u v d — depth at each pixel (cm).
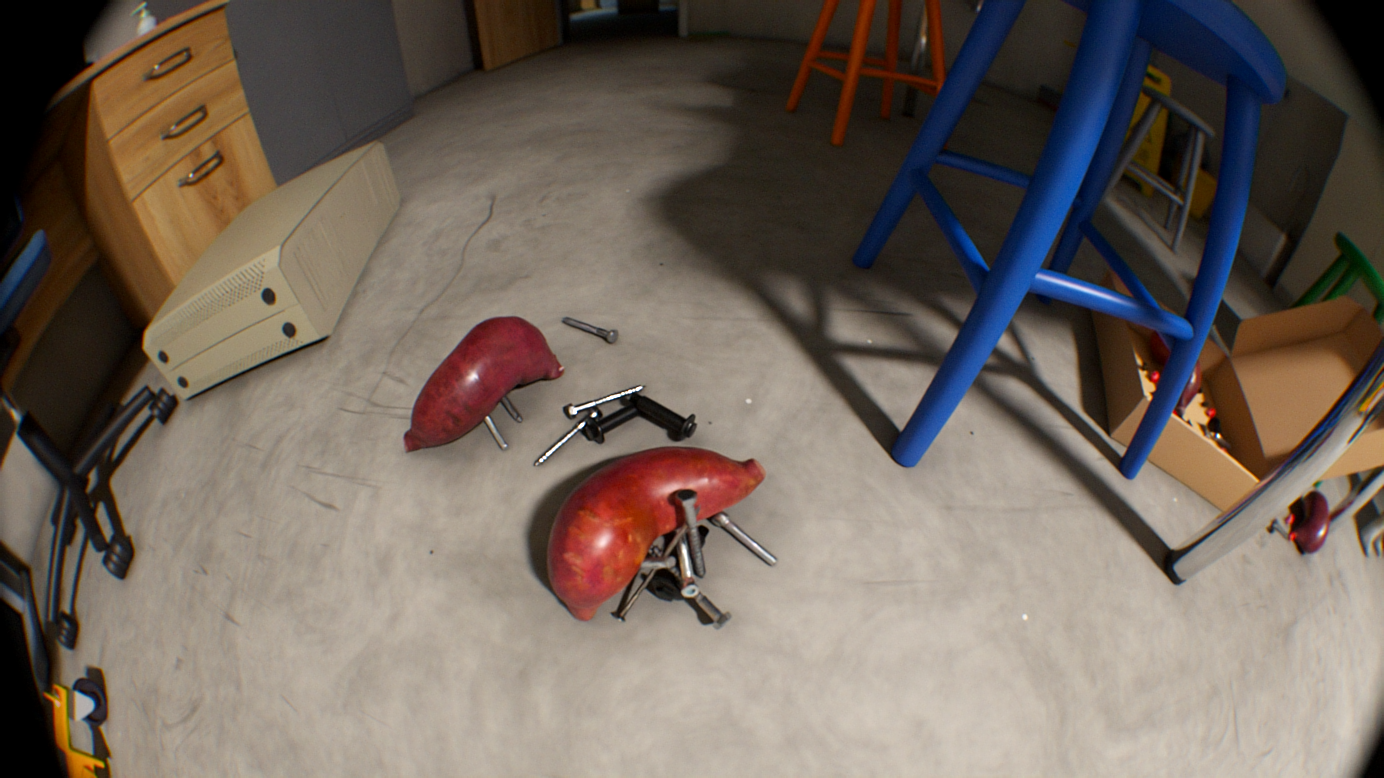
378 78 110.0
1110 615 28.5
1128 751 20.4
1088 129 17.3
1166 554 31.1
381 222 66.6
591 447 39.3
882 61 93.2
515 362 38.1
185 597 24.6
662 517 30.3
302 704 22.5
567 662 28.3
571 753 24.4
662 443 39.7
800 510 36.0
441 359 46.0
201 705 18.4
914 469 38.4
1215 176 145.3
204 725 17.2
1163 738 20.0
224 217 56.5
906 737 25.0
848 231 63.1
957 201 75.1
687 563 30.4
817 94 124.9
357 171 55.5
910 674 27.8
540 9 214.9
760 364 45.6
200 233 50.4
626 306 50.9
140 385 45.5
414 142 108.0
